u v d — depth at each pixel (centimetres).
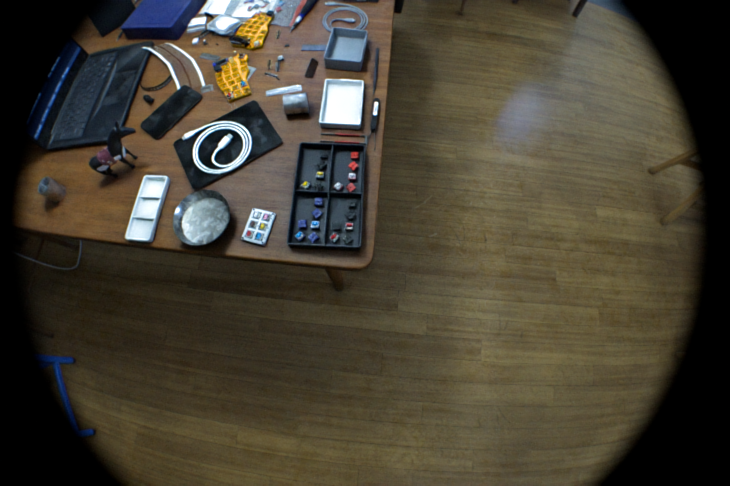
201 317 121.9
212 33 72.9
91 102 64.4
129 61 68.7
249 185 58.2
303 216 55.7
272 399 112.1
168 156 60.5
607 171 146.3
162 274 127.6
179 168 59.5
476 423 109.4
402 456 105.8
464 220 136.6
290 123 63.0
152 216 55.6
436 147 149.3
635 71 173.4
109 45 73.1
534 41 177.3
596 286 126.7
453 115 155.9
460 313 123.2
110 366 114.2
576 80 167.0
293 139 61.7
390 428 109.1
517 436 107.5
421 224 135.9
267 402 111.7
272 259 53.5
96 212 56.3
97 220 55.7
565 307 123.8
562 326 121.2
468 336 120.2
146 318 121.3
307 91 65.9
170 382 113.2
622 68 173.3
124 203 57.0
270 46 70.8
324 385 114.1
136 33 71.2
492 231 135.0
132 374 113.6
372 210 56.6
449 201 139.7
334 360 117.1
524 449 105.7
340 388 113.8
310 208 56.3
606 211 138.7
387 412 111.0
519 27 181.5
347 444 107.1
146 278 126.9
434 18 181.9
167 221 55.7
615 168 147.0
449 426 109.2
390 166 145.6
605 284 126.9
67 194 57.7
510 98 160.6
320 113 61.7
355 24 73.5
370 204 57.0
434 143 150.1
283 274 128.1
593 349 117.8
